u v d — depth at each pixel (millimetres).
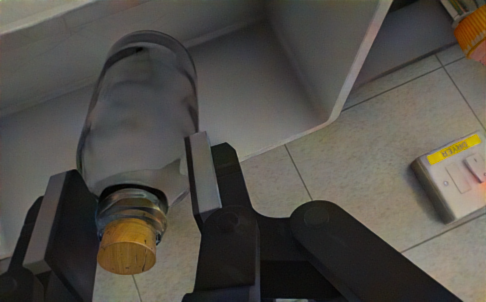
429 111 591
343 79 364
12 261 108
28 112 452
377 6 270
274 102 452
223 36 480
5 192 424
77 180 130
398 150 578
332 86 394
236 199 108
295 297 97
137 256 114
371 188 565
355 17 302
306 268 90
